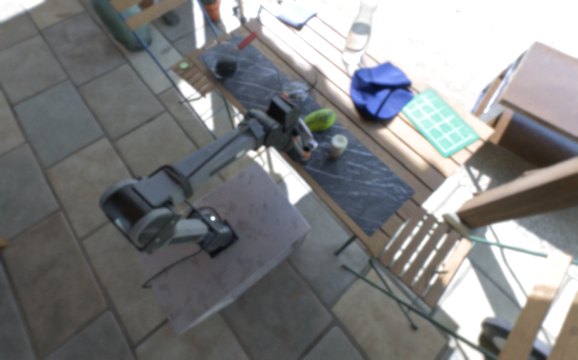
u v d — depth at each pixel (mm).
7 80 1869
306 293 1298
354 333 1227
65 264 1347
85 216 1455
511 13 2221
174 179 348
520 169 1597
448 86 1873
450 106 903
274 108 519
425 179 786
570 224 1455
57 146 1642
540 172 1004
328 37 1046
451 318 1256
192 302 652
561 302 1288
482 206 1217
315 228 1434
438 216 1468
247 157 1618
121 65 1940
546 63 1371
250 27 1068
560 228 1445
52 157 1609
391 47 2037
